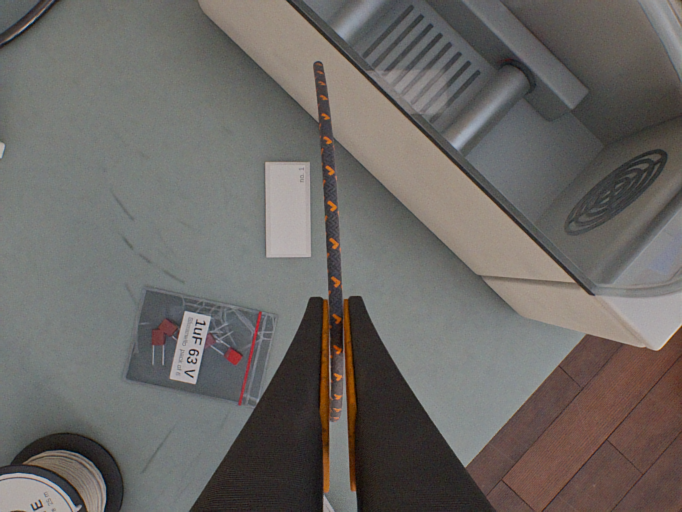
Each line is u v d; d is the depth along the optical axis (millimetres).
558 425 1268
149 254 327
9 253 321
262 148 332
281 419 81
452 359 339
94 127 325
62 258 323
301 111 333
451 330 339
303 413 82
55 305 323
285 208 331
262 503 64
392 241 337
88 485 301
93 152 325
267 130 332
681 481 1286
